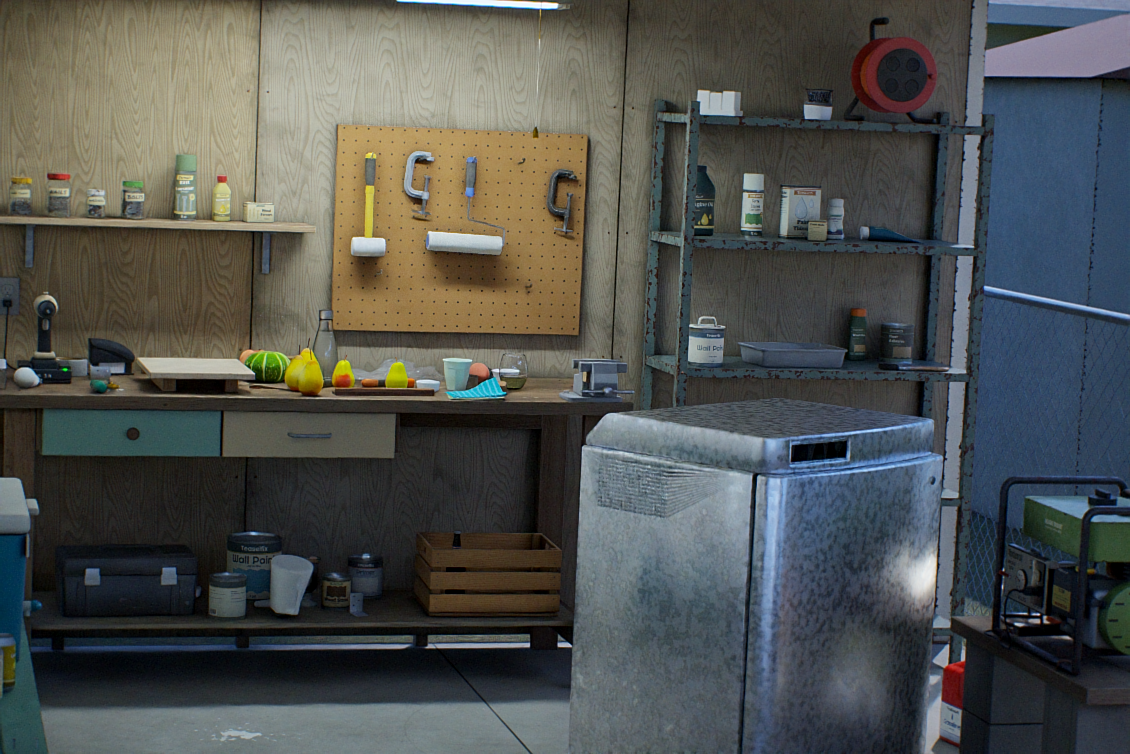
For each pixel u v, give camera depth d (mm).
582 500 6601
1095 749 6196
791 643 6269
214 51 7804
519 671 7899
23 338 7767
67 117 7722
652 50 8134
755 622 6238
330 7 7873
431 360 8080
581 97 8097
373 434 7437
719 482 6290
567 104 8088
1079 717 6175
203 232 7860
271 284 7930
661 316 8245
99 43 7719
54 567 7871
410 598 7955
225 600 7498
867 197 8366
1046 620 6895
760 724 6257
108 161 7766
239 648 8048
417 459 8106
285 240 7924
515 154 8040
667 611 6425
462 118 8013
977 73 8408
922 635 6689
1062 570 6334
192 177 7737
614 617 6546
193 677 7628
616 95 8123
